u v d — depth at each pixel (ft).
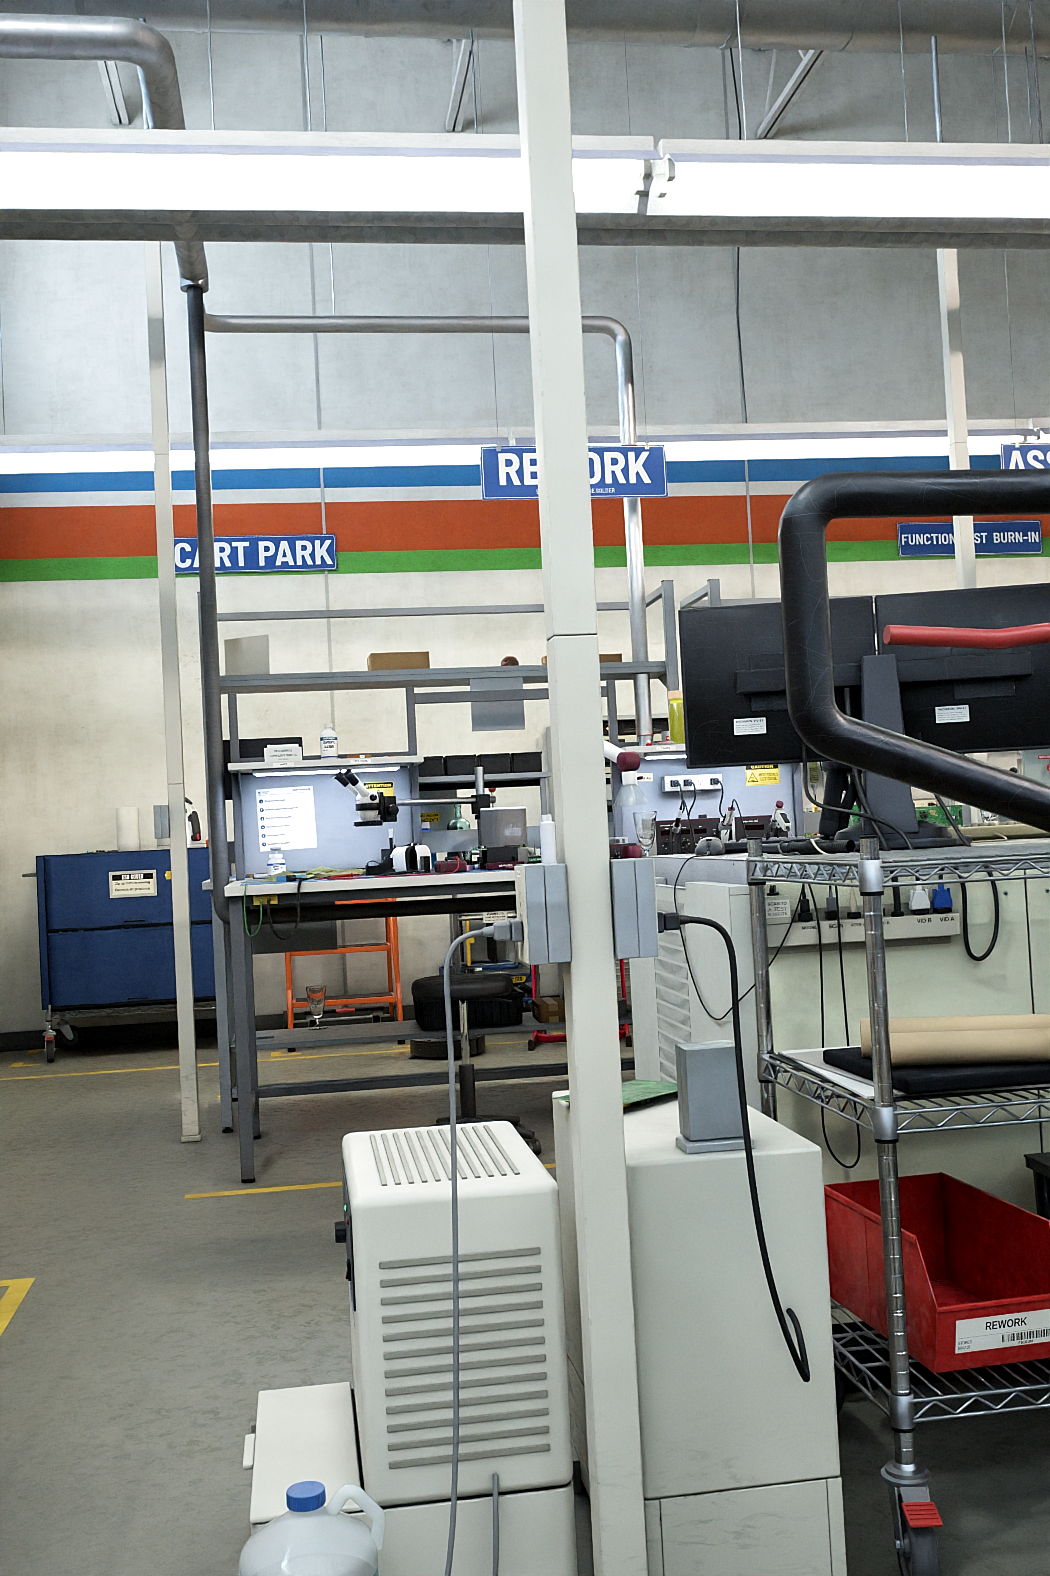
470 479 26.920
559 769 5.719
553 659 5.739
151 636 25.975
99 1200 14.090
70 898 23.877
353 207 12.965
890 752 2.824
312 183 12.532
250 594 26.258
